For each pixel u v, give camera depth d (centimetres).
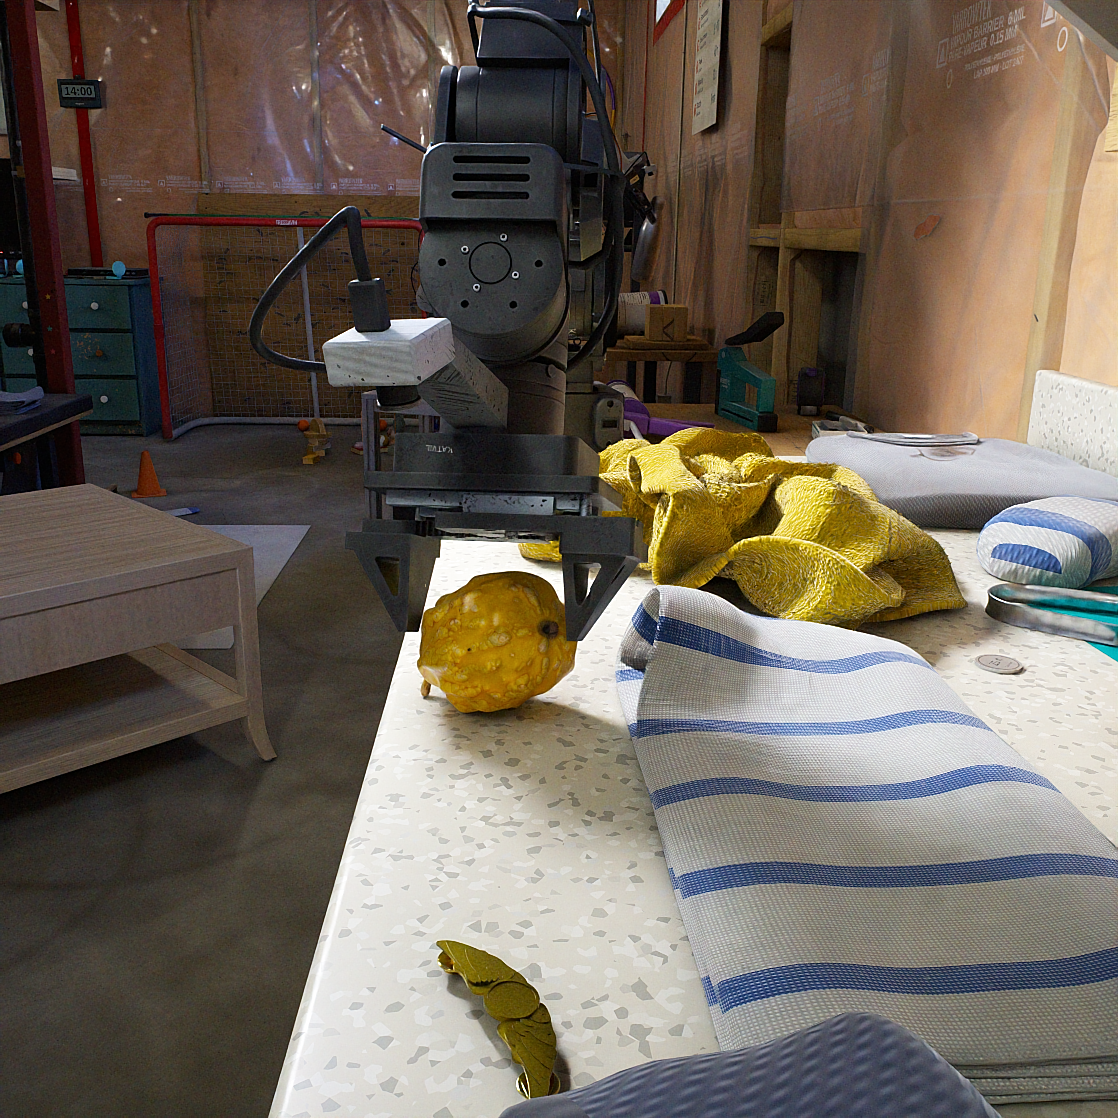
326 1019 31.9
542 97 49.6
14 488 437.1
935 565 68.0
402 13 578.0
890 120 167.3
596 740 49.6
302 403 631.3
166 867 193.5
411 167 600.7
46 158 405.1
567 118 49.3
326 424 629.3
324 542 395.0
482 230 43.8
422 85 588.7
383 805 43.7
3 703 222.7
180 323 619.4
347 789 221.3
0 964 167.5
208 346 623.7
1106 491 88.2
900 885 37.4
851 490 65.6
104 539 223.2
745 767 44.6
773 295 271.3
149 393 591.4
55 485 418.7
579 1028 31.6
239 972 166.5
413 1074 29.8
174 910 181.4
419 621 52.7
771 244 242.1
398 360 38.7
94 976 165.2
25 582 195.8
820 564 61.7
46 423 383.5
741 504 71.7
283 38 579.9
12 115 417.7
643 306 310.1
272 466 519.2
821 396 172.2
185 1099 142.2
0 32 409.9
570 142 49.6
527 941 35.5
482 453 48.5
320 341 622.0
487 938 35.6
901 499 86.2
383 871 39.2
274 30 578.3
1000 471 94.2
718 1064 25.0
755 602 65.7
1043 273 116.5
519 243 43.7
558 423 50.5
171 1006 159.1
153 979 164.7
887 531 64.3
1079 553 70.2
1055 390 108.6
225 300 614.1
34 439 400.4
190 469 510.2
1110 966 32.6
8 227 579.0
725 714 50.0
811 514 65.0
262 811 212.5
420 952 34.9
